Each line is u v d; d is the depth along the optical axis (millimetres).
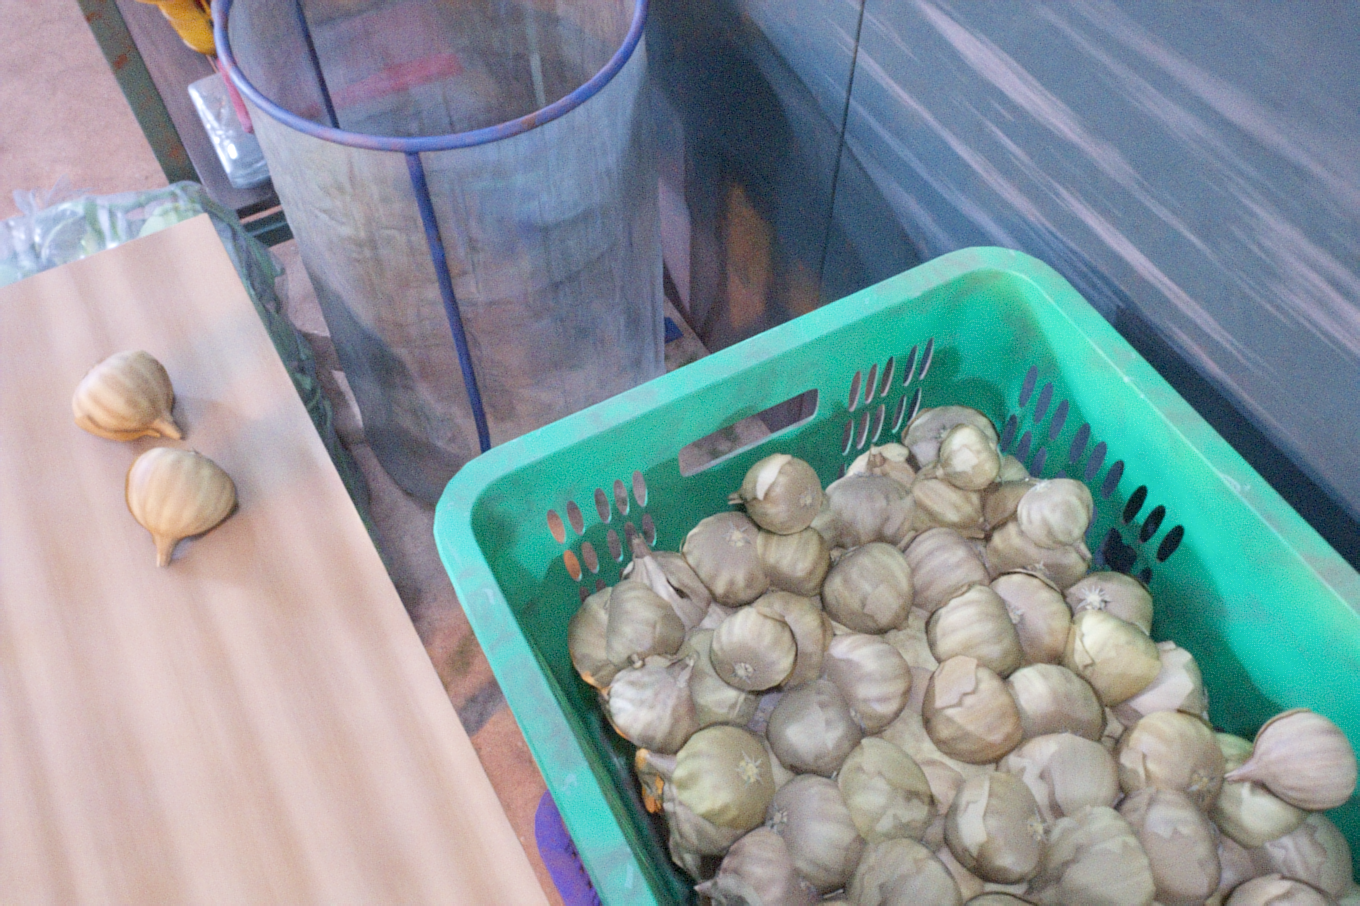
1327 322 661
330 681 478
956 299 808
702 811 669
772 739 695
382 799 450
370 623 492
